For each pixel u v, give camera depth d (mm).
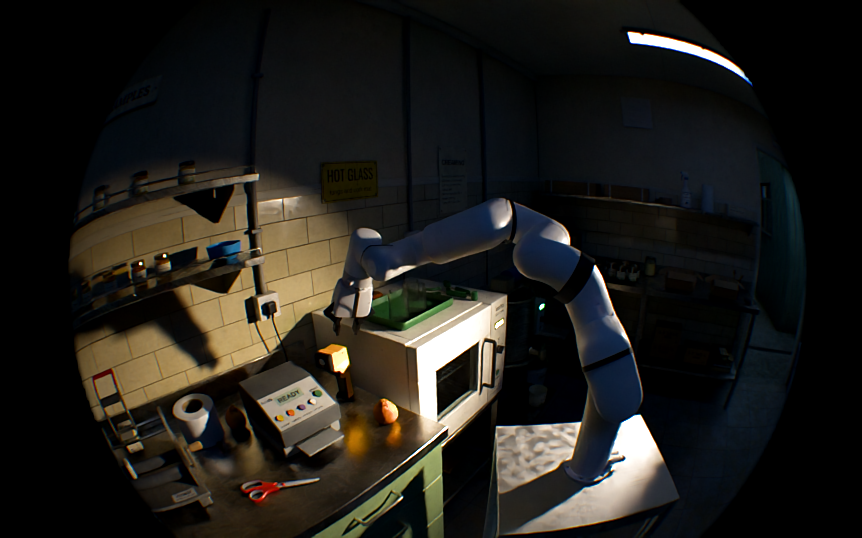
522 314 1879
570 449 825
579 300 615
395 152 1623
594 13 1260
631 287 2246
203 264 877
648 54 1625
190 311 956
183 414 767
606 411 579
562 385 2669
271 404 838
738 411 1779
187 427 751
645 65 1867
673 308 2532
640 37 1284
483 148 2197
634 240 2638
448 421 1281
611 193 2445
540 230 652
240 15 805
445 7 1438
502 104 2364
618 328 567
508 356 1930
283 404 854
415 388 1109
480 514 1520
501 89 2330
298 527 589
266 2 867
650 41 1264
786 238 2533
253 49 927
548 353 3203
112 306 554
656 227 2496
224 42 813
